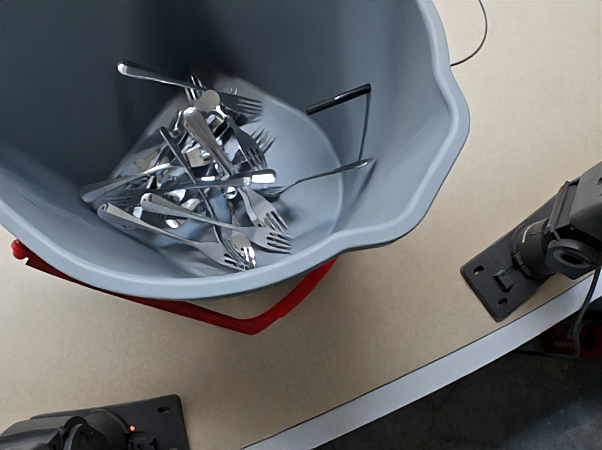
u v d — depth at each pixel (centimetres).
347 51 33.7
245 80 49.7
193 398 41.2
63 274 22.6
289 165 47.4
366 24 29.2
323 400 41.2
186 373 41.8
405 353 42.4
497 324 43.1
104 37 35.3
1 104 29.2
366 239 18.7
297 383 41.6
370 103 33.6
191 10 42.2
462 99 20.6
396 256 45.0
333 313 43.4
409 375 42.1
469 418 115.1
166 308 29.0
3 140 31.0
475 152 48.3
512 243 43.7
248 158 45.2
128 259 28.0
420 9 22.3
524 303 43.7
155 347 42.5
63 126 36.6
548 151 48.4
